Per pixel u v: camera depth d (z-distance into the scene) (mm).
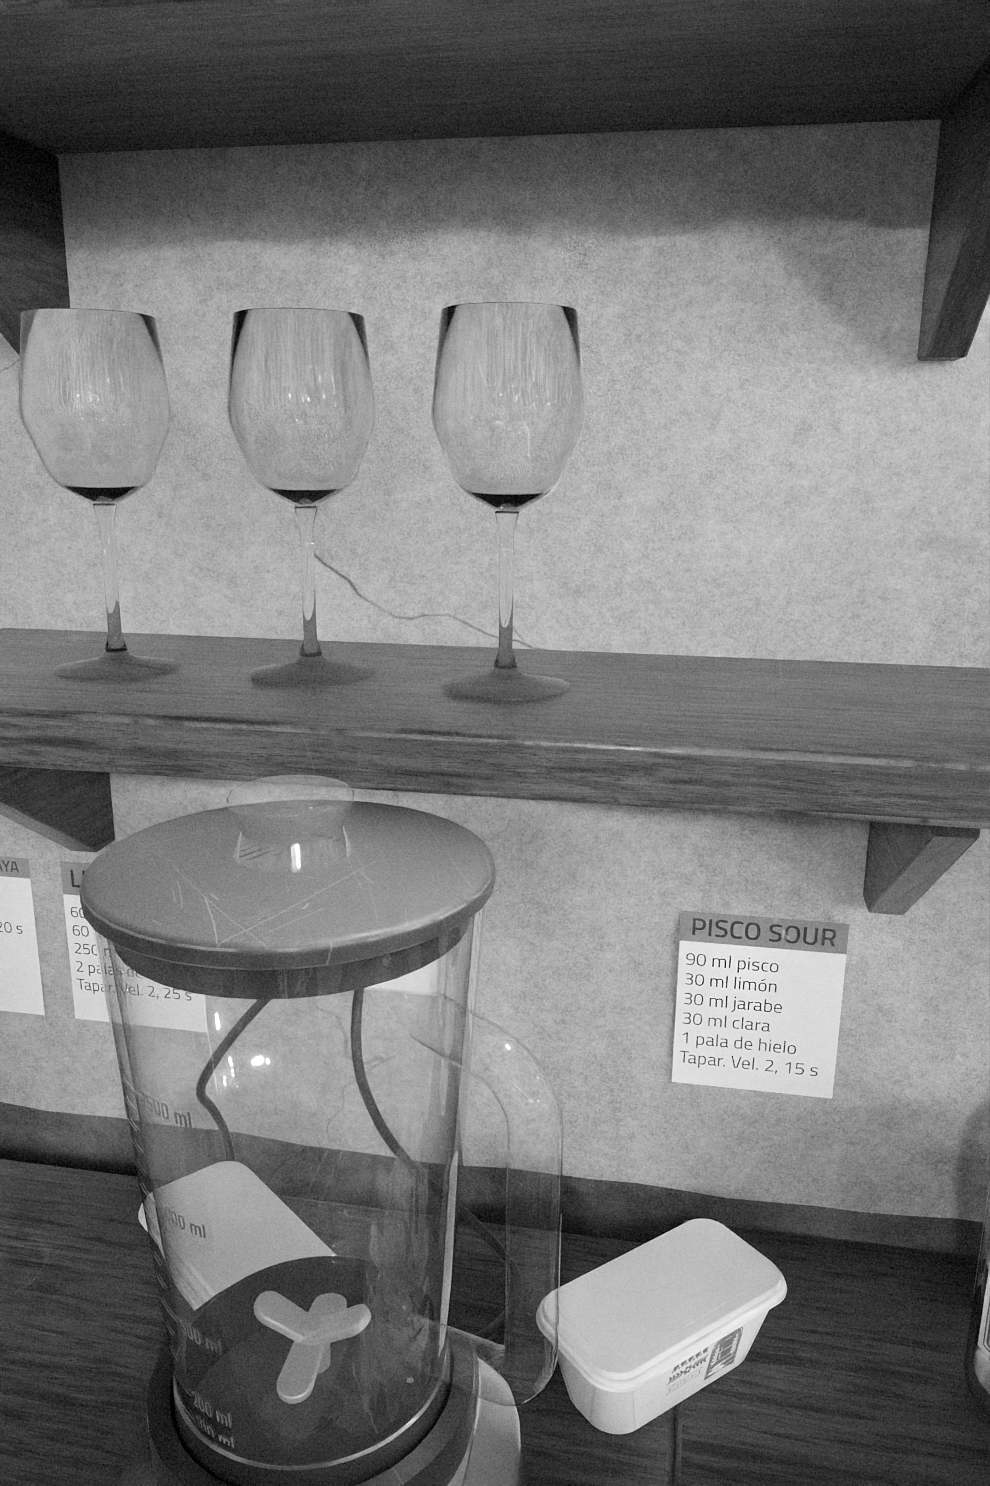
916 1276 732
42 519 742
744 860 714
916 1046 725
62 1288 715
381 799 749
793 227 617
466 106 573
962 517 639
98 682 591
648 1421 619
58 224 682
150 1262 739
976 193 498
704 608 678
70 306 702
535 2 437
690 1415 626
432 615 710
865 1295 716
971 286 547
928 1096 732
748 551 665
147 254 685
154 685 585
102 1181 819
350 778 509
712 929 725
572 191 633
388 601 713
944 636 657
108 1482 582
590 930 746
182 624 743
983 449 628
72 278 697
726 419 649
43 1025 847
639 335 646
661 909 733
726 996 736
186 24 464
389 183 649
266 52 496
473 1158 807
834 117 585
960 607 652
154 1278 725
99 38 480
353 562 711
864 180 605
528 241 643
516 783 495
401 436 685
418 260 657
